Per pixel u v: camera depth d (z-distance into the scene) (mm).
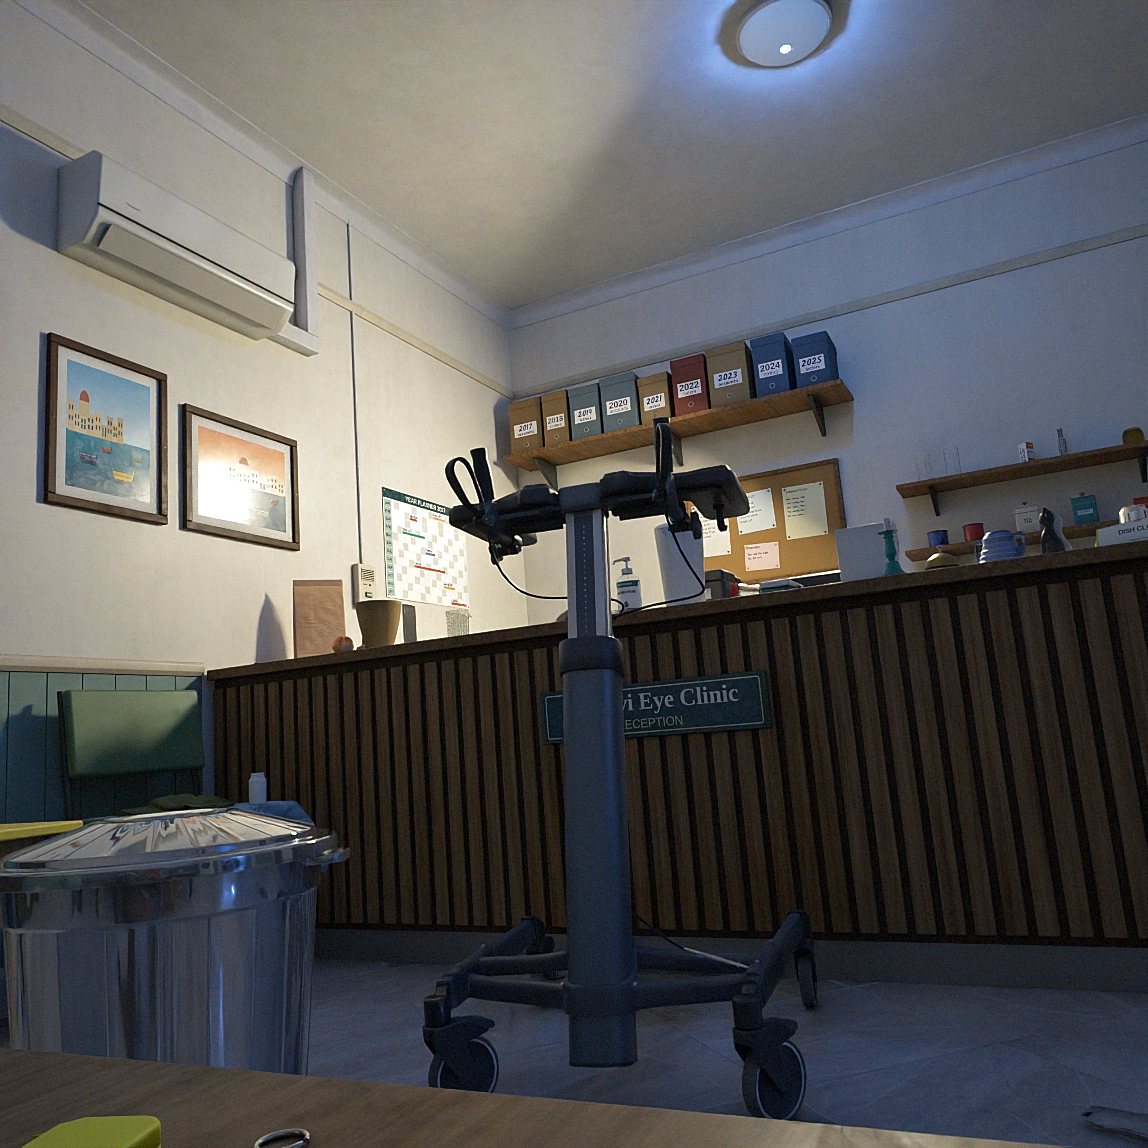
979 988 2068
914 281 4533
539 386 5399
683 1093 1601
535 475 5363
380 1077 1797
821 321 4717
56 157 3000
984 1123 1396
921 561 4365
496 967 1755
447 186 4232
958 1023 1848
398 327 4526
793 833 2295
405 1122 416
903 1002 2010
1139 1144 1294
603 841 1648
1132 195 4151
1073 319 4198
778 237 4844
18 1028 1177
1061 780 2042
